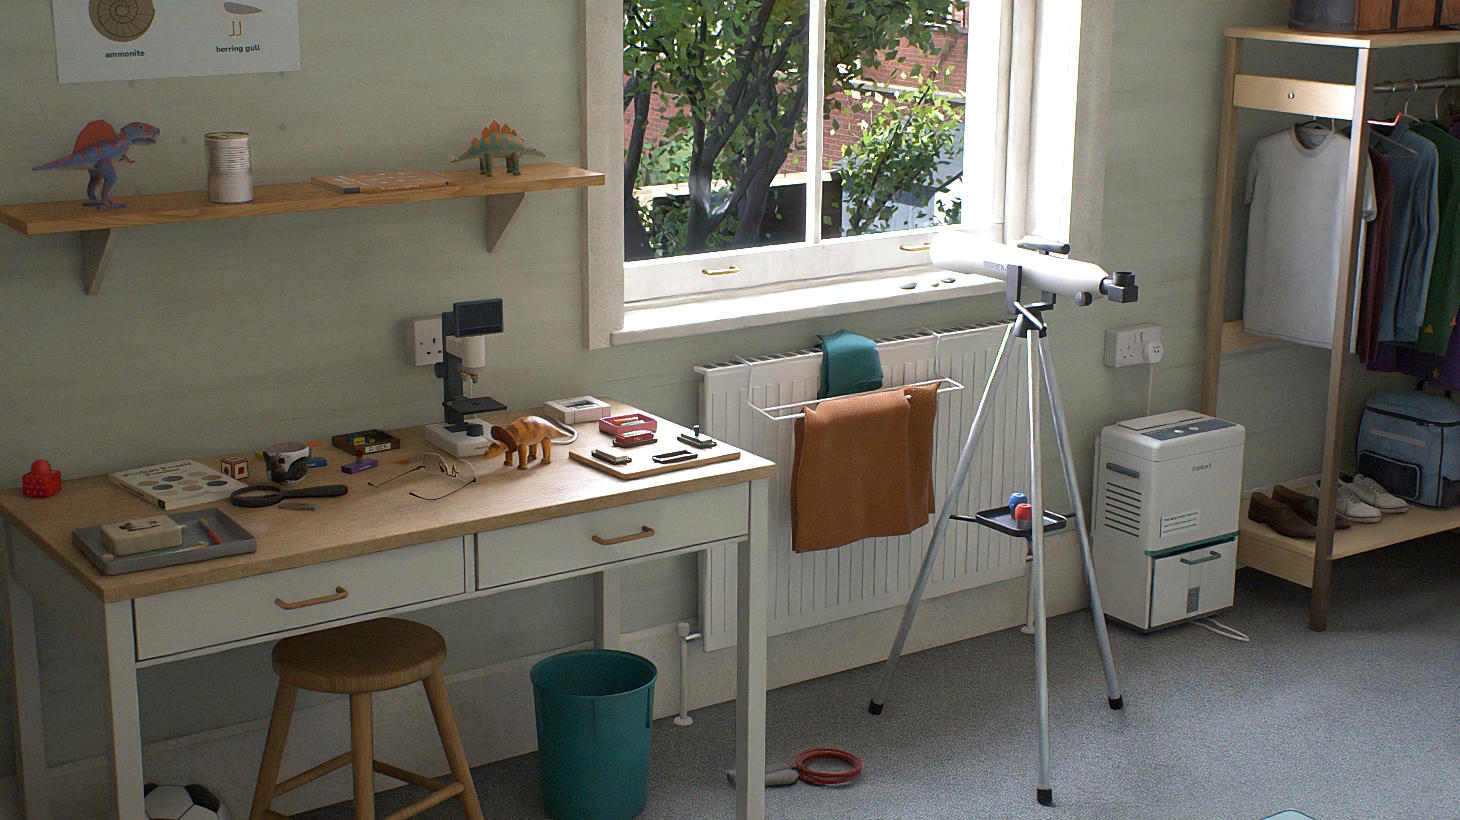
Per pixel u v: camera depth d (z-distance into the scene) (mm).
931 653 4749
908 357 4465
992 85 4757
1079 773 4125
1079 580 5017
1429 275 4900
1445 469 5174
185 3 3489
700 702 4424
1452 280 4940
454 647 4067
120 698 3064
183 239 3576
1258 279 4998
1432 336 5000
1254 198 4961
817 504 4247
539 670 3941
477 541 3359
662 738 4272
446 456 3683
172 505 3370
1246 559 5058
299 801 3919
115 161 3370
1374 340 4836
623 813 3887
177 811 3487
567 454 3702
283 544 3198
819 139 4497
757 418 4262
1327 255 4836
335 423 3816
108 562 3043
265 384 3720
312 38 3630
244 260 3647
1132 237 4897
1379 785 4087
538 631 4173
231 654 3797
